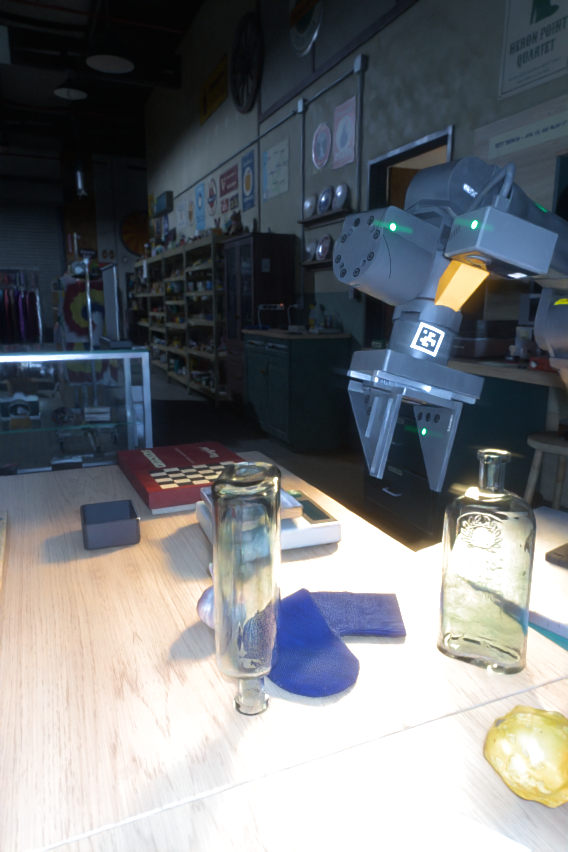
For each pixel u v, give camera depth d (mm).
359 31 4142
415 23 3574
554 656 604
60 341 4346
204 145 7721
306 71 4921
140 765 461
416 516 2799
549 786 401
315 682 547
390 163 4020
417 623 664
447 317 517
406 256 481
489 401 2682
